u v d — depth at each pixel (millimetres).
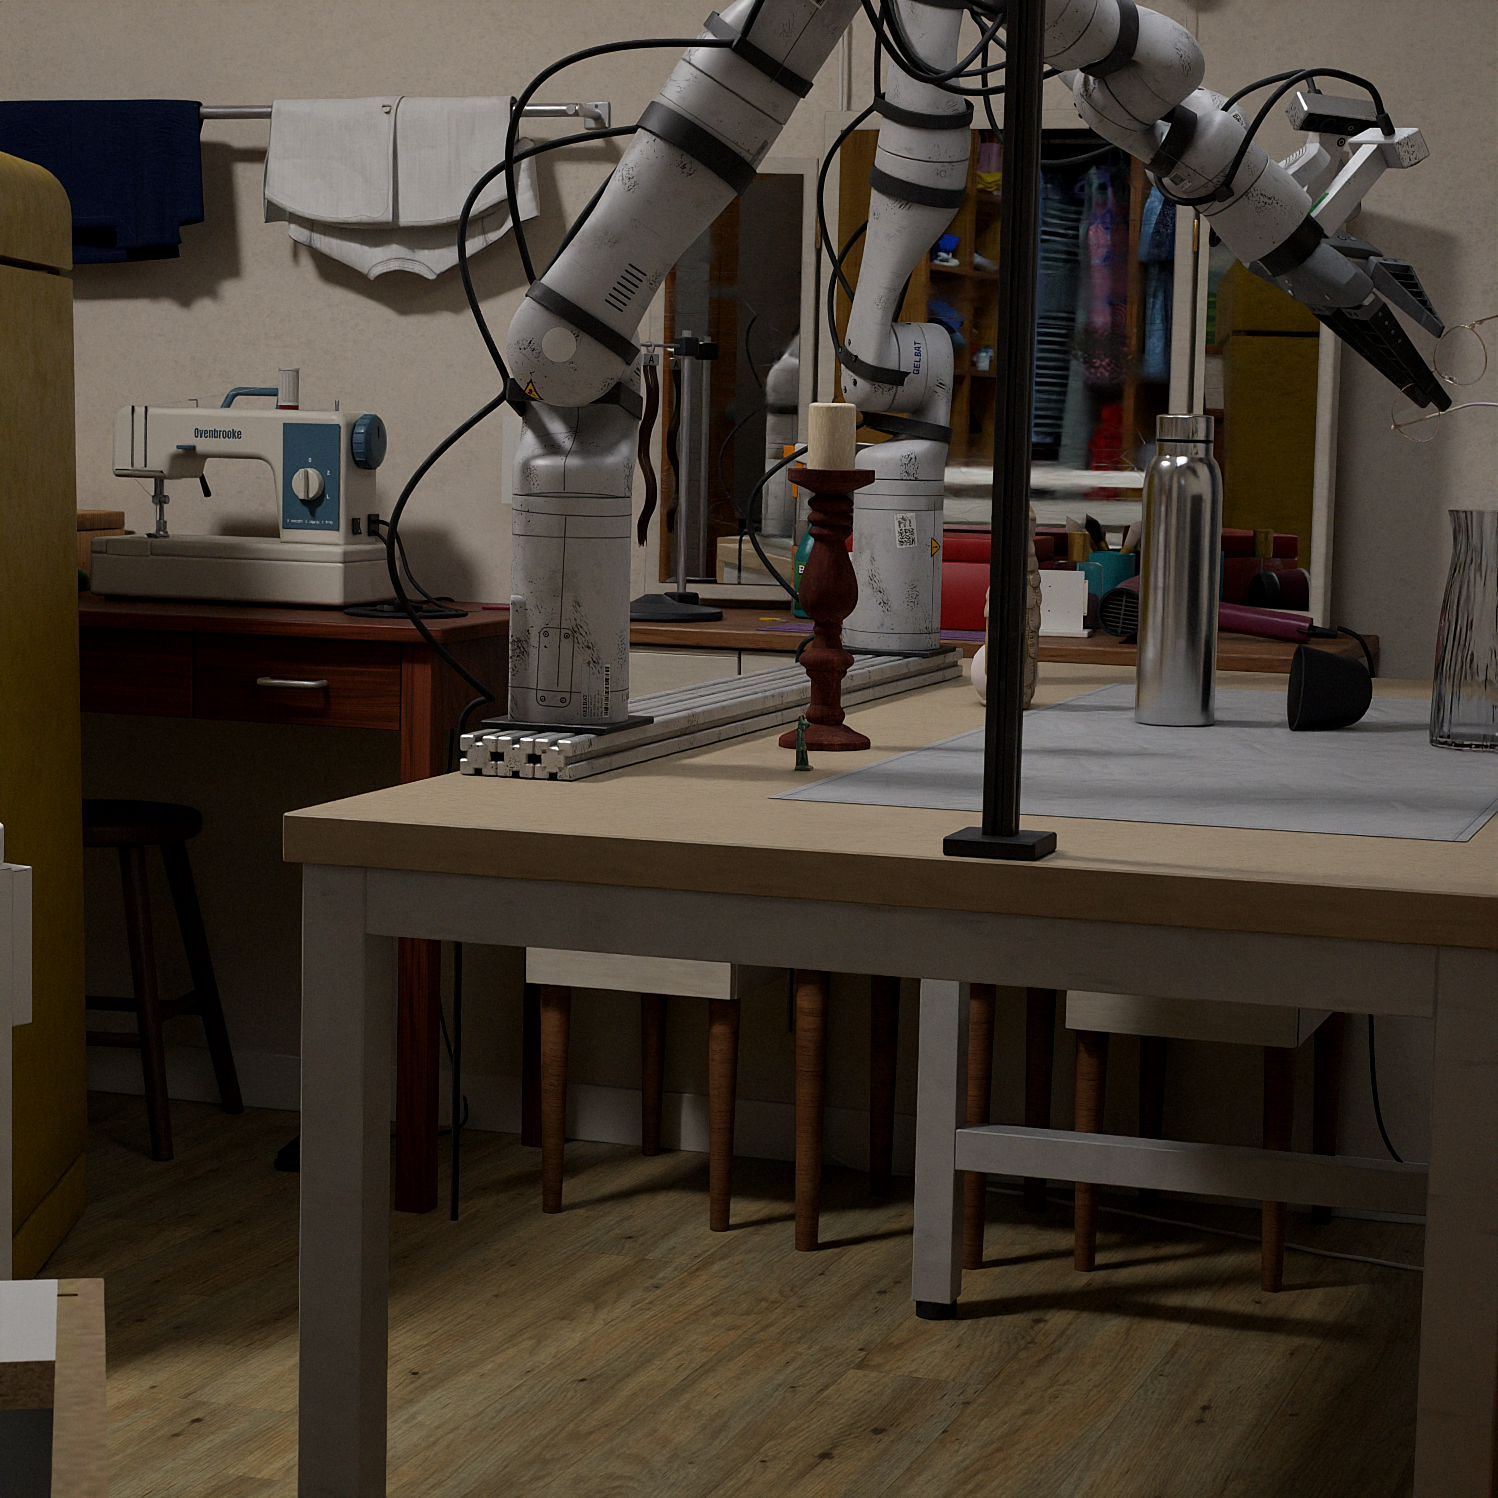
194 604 4432
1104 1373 3584
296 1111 4797
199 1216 4174
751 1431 3353
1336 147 2919
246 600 4402
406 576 4671
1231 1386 3547
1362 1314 3844
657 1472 3218
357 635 4141
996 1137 3733
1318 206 2701
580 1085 4646
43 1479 1157
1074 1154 3706
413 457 4651
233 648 4233
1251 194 2649
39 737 3847
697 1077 4596
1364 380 4209
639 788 2416
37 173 3901
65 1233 4013
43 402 3867
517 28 4541
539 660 2510
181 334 4752
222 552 4405
